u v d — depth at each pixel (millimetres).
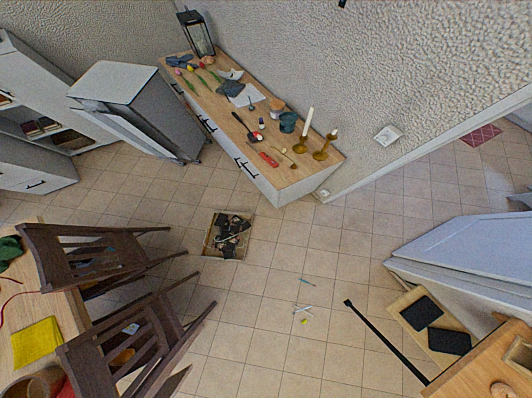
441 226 1505
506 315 700
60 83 1170
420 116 462
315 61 612
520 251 839
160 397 775
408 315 1026
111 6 1123
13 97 1105
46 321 653
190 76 1029
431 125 455
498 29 283
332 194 1284
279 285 1359
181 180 1683
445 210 1595
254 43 819
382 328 1263
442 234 1352
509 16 268
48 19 1058
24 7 985
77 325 657
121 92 929
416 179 1709
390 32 395
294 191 1030
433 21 333
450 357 975
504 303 666
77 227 808
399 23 373
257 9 664
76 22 1117
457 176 1725
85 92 927
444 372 609
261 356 1199
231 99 961
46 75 1104
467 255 988
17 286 699
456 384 580
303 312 1295
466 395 570
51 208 1570
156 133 1208
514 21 268
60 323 656
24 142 1441
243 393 1129
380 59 447
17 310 670
